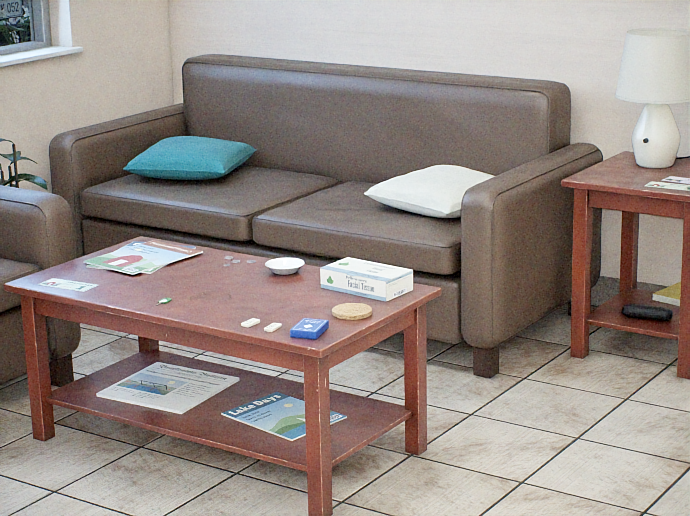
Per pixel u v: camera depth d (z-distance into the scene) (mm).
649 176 4489
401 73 5121
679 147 4808
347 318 3606
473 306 4393
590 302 5036
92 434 4123
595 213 4877
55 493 3757
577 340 4613
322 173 5358
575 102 4978
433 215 4598
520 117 4846
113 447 4032
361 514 3603
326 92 5253
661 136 4546
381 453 3956
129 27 5701
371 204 4860
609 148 4949
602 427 4091
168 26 5891
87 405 3996
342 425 3822
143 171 5216
